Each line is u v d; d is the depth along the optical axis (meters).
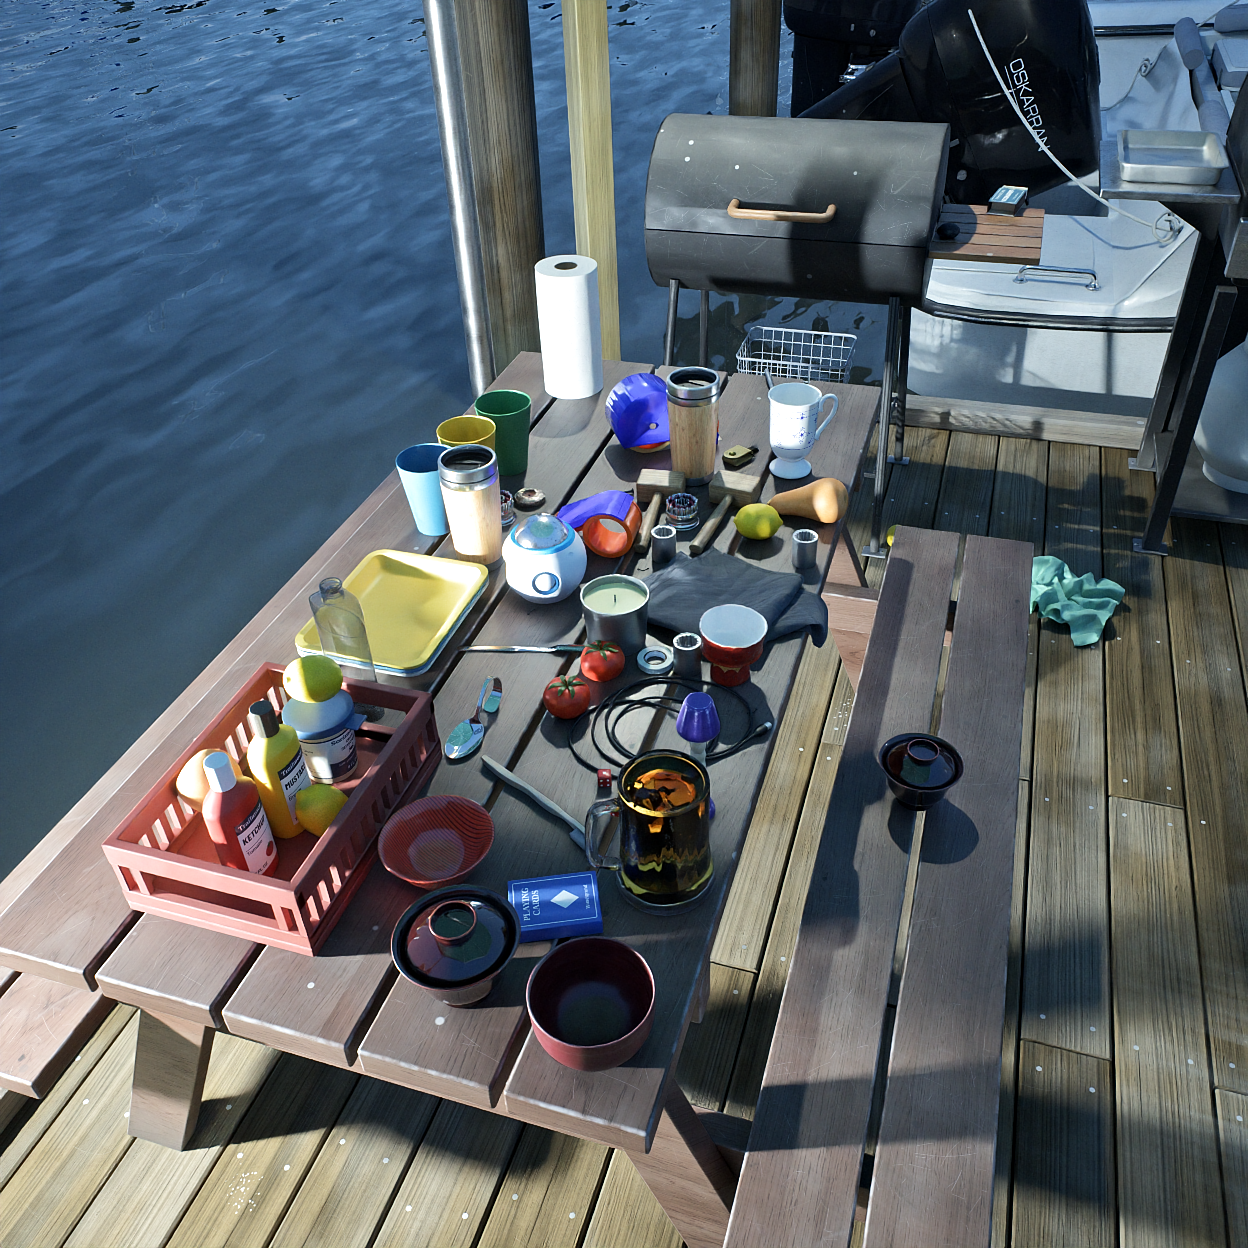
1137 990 1.889
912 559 2.155
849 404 2.042
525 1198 1.653
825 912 1.508
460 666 1.488
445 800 1.222
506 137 3.474
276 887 1.075
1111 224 4.024
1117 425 3.290
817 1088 1.311
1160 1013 1.854
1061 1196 1.629
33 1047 1.393
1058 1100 1.743
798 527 1.724
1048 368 3.639
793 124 2.601
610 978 1.063
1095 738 2.367
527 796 1.296
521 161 3.535
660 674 1.459
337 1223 1.635
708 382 1.772
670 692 1.455
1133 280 3.496
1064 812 2.208
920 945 1.461
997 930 1.475
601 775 1.295
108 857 1.137
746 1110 1.747
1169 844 2.134
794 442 1.791
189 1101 1.602
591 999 1.061
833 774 2.312
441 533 1.741
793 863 2.131
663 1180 1.309
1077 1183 1.643
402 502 1.827
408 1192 1.667
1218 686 2.482
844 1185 1.222
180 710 1.885
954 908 1.505
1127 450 3.314
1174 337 2.993
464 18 3.283
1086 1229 1.592
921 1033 1.362
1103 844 2.140
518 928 1.059
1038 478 3.209
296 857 1.217
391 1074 1.051
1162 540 2.944
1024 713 2.436
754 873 2.114
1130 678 2.513
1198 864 2.095
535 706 1.419
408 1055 1.041
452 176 2.313
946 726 1.785
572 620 1.558
